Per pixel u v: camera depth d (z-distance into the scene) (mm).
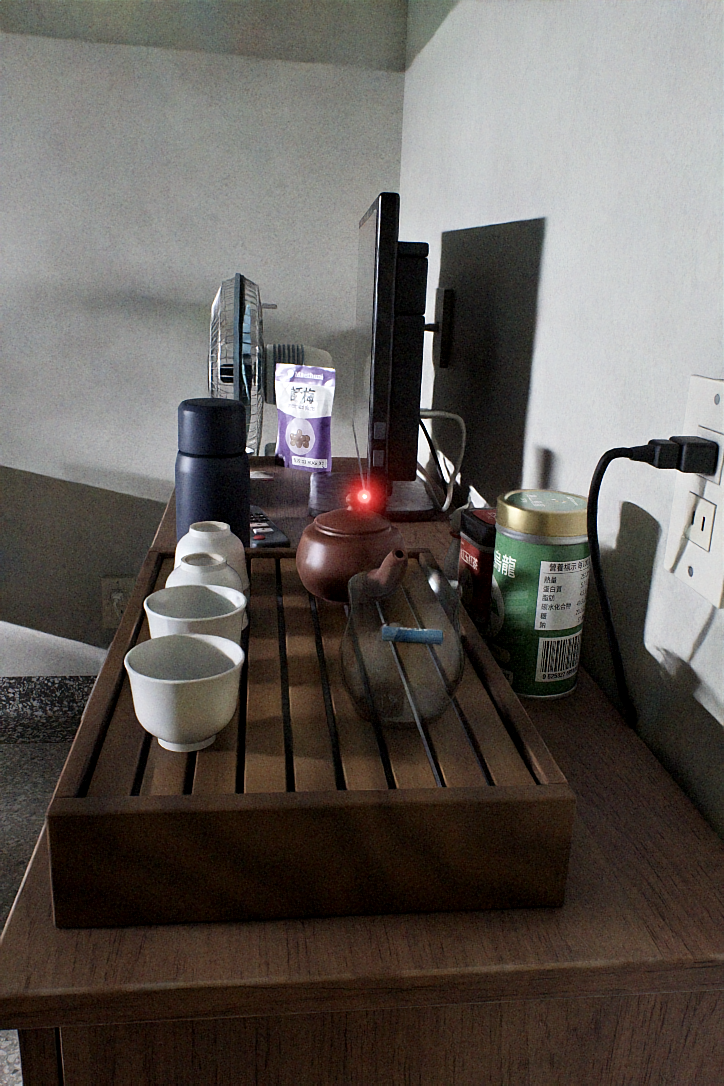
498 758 496
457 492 1352
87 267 1901
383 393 954
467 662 617
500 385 1112
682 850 521
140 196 1871
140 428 2013
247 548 826
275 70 1829
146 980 413
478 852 455
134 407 1998
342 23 1817
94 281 1911
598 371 790
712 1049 471
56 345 1941
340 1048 444
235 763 482
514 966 430
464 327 1309
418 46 1697
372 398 956
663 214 664
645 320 694
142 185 1866
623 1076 470
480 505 1211
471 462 1263
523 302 1016
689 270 623
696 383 537
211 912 448
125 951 429
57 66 1785
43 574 2088
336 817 440
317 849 444
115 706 539
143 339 1957
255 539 1015
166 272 1921
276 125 1859
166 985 411
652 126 683
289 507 1228
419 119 1684
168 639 517
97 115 1818
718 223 584
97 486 2041
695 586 537
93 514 2059
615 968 435
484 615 796
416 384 992
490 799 447
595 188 799
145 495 2059
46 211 1861
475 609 801
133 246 1899
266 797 441
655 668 675
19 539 2058
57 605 2114
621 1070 469
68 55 1781
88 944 433
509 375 1072
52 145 1826
